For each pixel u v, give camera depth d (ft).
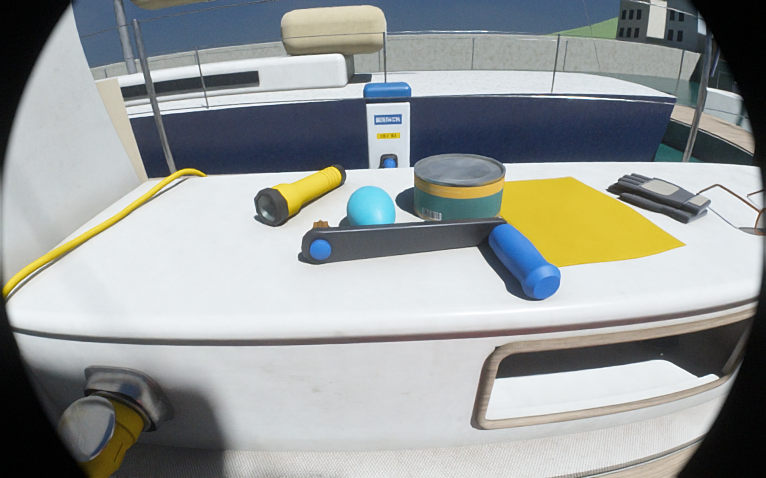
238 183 1.940
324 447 1.350
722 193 1.622
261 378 1.118
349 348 1.050
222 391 1.156
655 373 1.469
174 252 1.288
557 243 1.241
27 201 1.230
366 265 1.169
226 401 1.186
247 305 1.006
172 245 1.337
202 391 1.158
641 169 1.954
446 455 1.343
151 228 1.479
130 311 0.984
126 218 1.588
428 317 0.957
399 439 1.326
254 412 1.220
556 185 1.743
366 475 1.283
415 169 1.445
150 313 0.977
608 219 1.397
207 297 1.043
